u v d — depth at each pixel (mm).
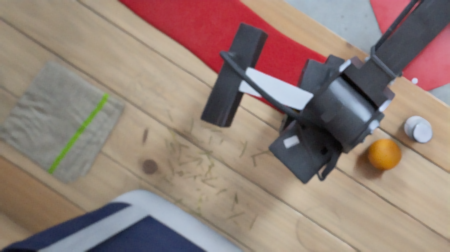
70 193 698
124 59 706
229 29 707
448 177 700
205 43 706
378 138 702
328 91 440
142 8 708
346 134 443
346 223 697
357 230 697
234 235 696
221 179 699
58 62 705
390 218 698
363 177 700
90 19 708
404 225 697
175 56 706
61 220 696
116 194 698
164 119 702
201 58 705
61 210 697
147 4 708
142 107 703
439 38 1579
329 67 619
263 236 696
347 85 449
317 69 614
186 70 706
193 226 665
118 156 700
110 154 700
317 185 699
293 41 707
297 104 552
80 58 706
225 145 701
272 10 709
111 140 701
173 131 704
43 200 697
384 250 696
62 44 706
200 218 698
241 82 509
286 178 699
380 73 437
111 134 701
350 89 448
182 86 704
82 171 697
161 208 660
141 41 708
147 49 706
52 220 696
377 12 1582
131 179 699
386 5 1583
